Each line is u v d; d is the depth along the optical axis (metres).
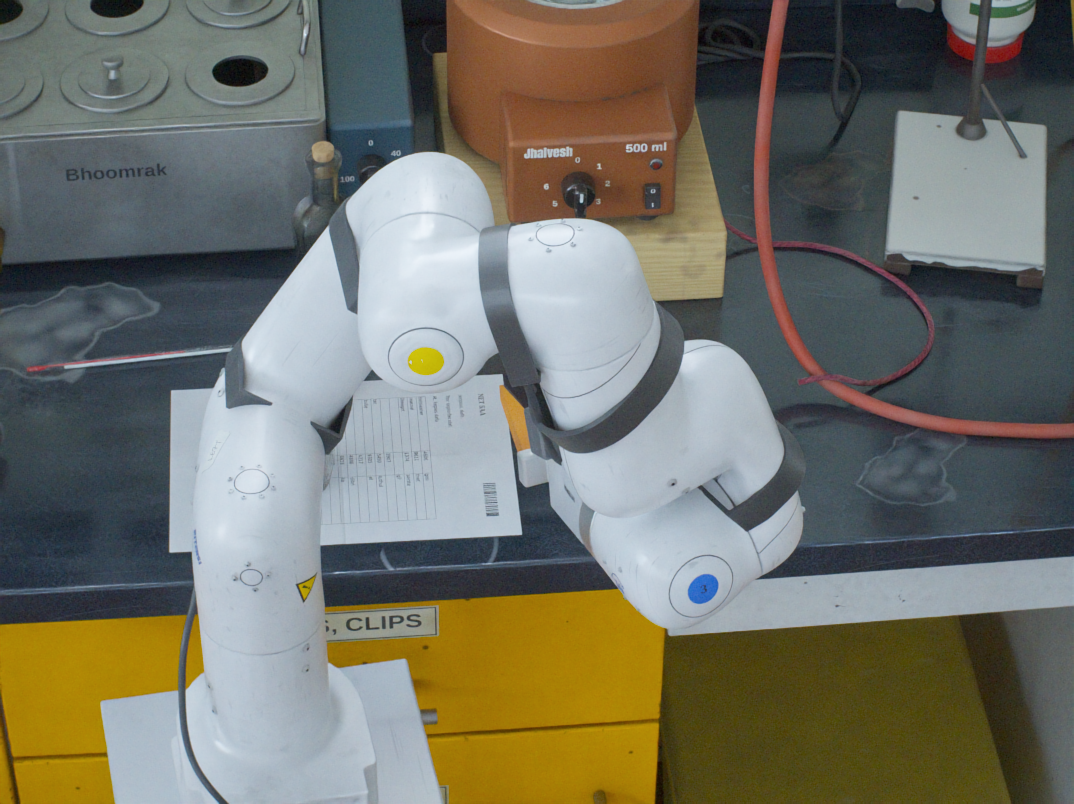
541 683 2.161
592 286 1.616
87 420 2.160
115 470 2.117
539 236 1.631
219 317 2.257
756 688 2.645
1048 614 2.586
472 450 2.138
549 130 2.190
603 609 2.118
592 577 2.061
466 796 2.234
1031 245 2.300
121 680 2.116
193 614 1.836
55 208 2.252
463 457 2.132
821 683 2.650
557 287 1.614
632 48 2.202
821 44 2.564
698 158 2.314
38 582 2.024
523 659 2.143
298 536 1.745
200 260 2.313
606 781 2.239
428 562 2.046
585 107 2.214
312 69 2.280
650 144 2.191
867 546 2.070
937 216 2.328
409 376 1.642
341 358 1.805
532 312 1.620
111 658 2.101
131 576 2.031
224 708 1.828
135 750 1.953
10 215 2.252
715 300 2.279
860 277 2.304
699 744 2.590
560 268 1.616
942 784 2.552
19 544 2.054
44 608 2.028
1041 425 2.149
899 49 2.560
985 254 2.290
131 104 2.236
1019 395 2.193
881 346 2.237
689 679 2.653
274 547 1.733
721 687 2.646
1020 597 2.157
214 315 2.259
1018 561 2.132
